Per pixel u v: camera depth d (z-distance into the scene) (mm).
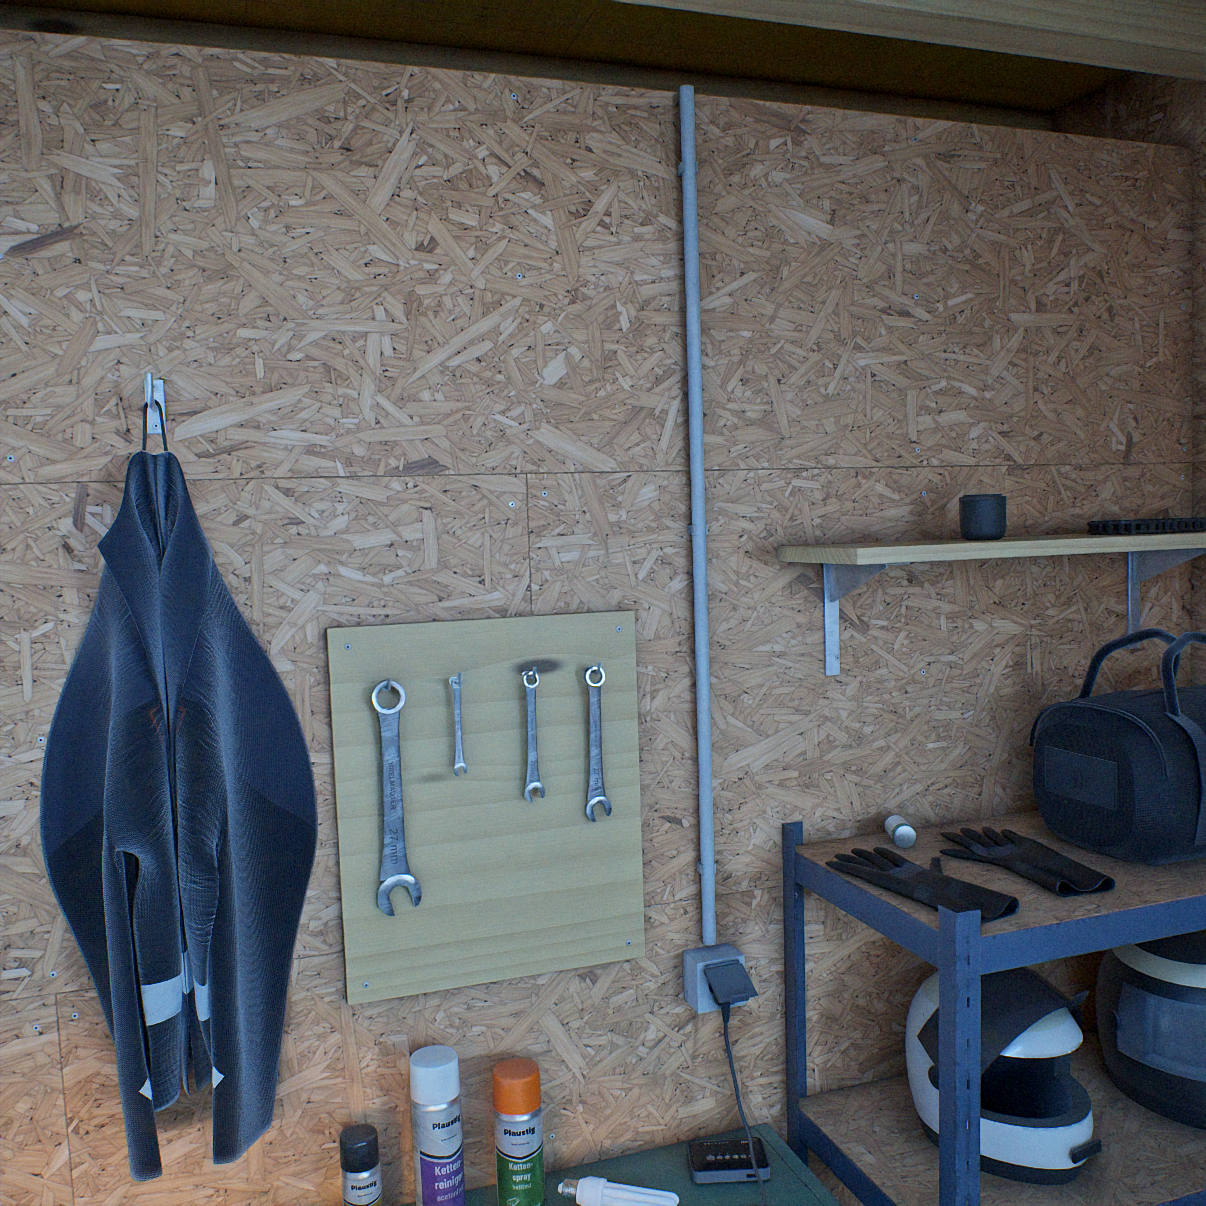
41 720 1309
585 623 1506
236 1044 1278
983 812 1758
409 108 1402
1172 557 1740
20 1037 1323
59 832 1319
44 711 1309
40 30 1549
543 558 1496
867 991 1709
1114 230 1770
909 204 1645
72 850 1323
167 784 1240
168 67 1308
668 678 1567
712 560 1577
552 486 1494
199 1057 1303
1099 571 1802
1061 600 1781
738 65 1849
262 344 1363
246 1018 1337
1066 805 1566
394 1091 1477
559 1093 1554
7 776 1301
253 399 1364
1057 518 1768
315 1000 1435
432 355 1431
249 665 1361
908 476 1673
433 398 1435
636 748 1542
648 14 1651
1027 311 1725
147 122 1304
